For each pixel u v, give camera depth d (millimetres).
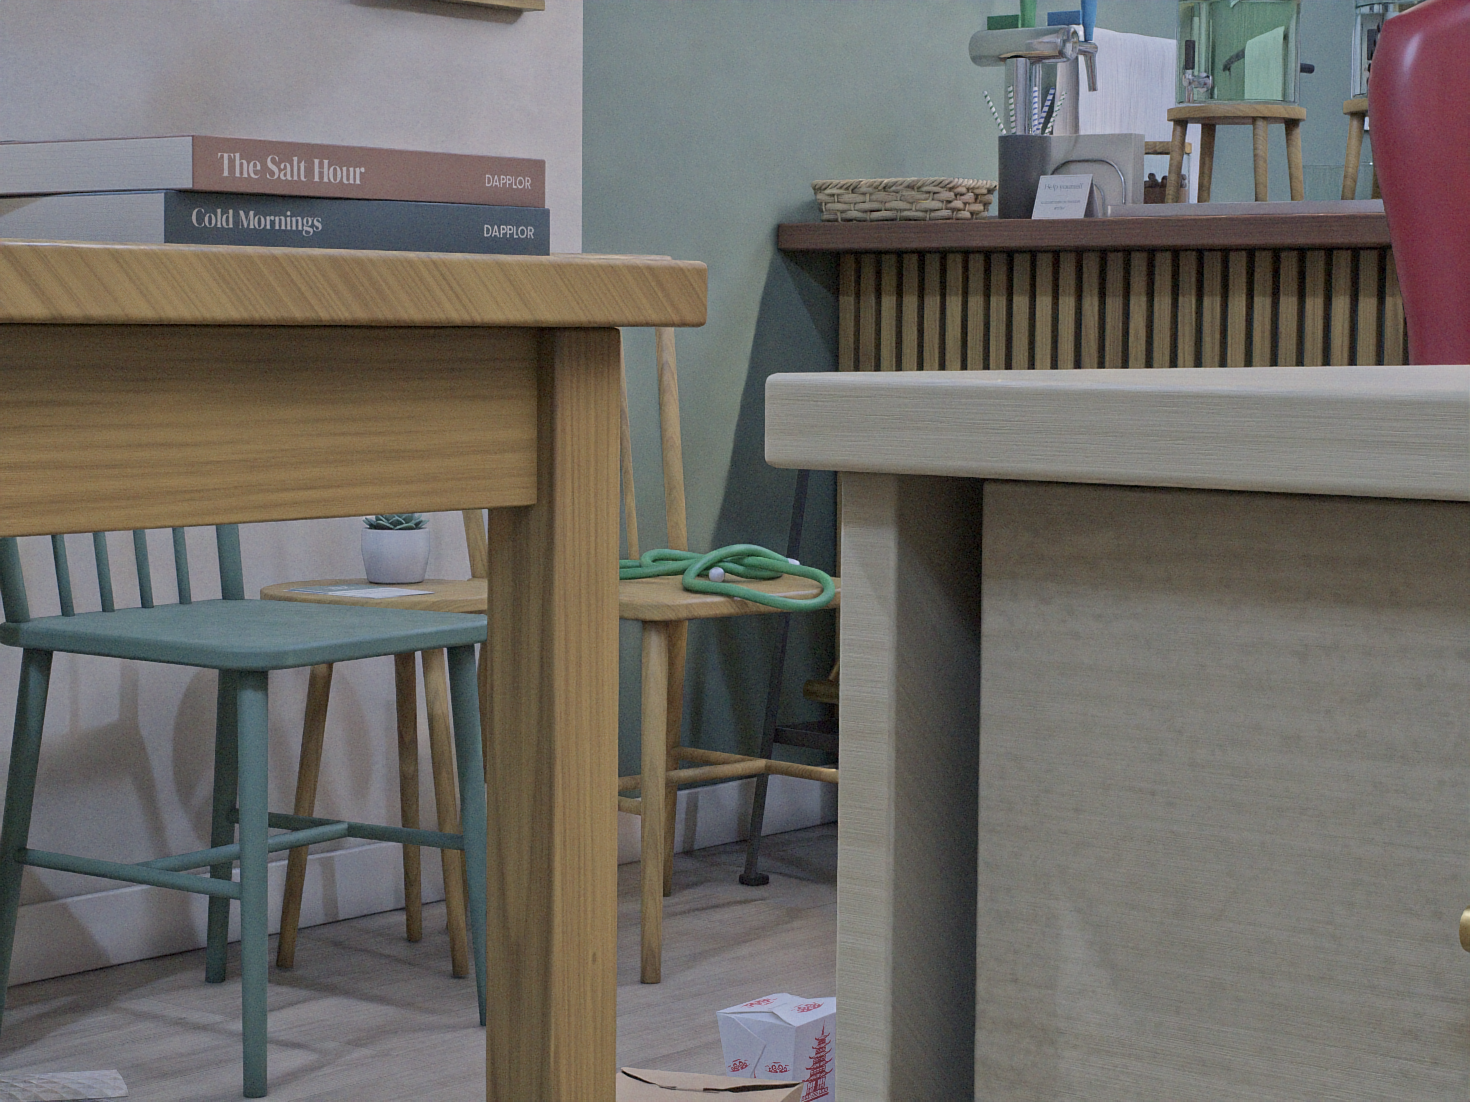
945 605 787
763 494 4543
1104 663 752
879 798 776
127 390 1168
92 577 3574
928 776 786
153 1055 3181
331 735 3886
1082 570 755
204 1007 3404
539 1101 1368
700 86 4379
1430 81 2572
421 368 1290
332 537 3869
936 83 4827
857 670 778
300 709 3842
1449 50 2573
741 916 3953
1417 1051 703
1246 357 4207
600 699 1372
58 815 3555
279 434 1230
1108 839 754
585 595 1361
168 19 3617
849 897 784
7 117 3445
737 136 4450
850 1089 787
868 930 780
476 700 3298
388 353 1274
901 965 781
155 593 3650
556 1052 1363
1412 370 920
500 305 1268
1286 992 724
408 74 3928
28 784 3213
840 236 4455
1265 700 724
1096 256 4346
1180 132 4319
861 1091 784
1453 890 695
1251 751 727
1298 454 672
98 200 1213
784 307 4558
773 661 4155
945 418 732
